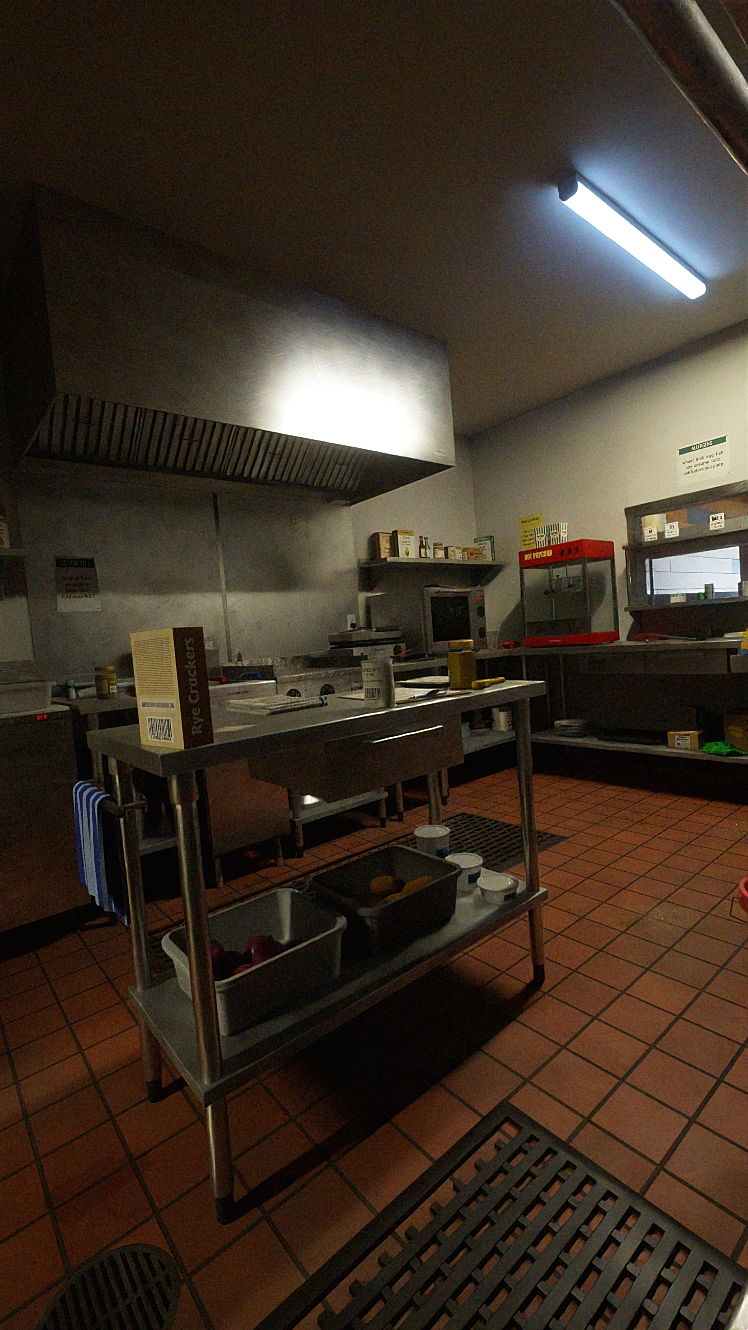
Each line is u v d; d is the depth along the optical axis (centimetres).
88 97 166.1
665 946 183.3
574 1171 109.7
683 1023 148.3
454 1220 103.4
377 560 392.0
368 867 172.3
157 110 171.8
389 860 177.6
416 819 328.8
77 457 280.0
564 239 244.7
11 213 206.3
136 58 156.4
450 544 468.3
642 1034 145.6
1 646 270.2
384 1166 115.1
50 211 196.4
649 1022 149.7
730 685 349.2
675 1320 85.7
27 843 206.5
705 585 423.3
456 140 190.9
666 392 361.5
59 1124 132.2
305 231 227.4
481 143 192.9
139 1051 154.4
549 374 376.3
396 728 131.9
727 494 340.2
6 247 222.9
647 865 243.7
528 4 150.8
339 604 395.4
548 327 316.4
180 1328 90.3
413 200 215.7
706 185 220.2
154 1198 112.3
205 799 249.1
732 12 18.8
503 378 376.7
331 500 387.8
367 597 412.0
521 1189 108.1
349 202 214.2
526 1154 115.0
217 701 253.0
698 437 349.8
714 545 342.3
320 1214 106.5
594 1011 155.6
